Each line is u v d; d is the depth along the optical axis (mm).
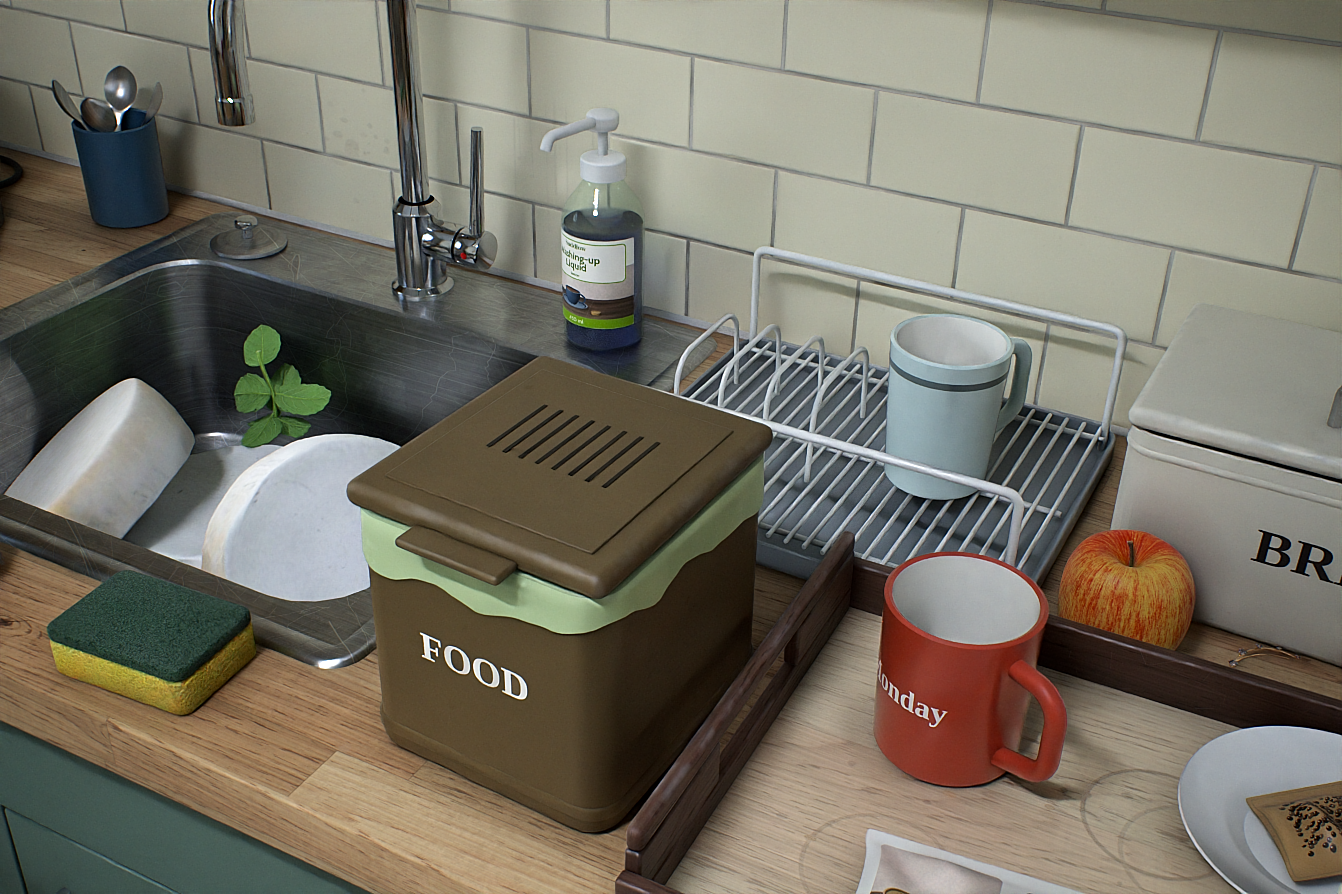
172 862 930
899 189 1096
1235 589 879
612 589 663
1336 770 768
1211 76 957
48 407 1242
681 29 1122
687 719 784
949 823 746
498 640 708
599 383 806
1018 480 1033
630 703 716
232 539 1014
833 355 1188
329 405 1323
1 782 991
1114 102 993
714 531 741
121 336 1295
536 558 668
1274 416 852
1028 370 996
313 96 1328
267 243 1340
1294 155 955
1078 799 763
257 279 1304
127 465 1099
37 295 1250
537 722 720
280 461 1040
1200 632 897
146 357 1325
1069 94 1005
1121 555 860
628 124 1183
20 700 844
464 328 1219
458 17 1214
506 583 685
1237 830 737
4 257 1323
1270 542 854
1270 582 865
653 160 1187
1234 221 991
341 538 1048
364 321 1263
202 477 1231
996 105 1032
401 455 738
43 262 1316
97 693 829
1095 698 831
